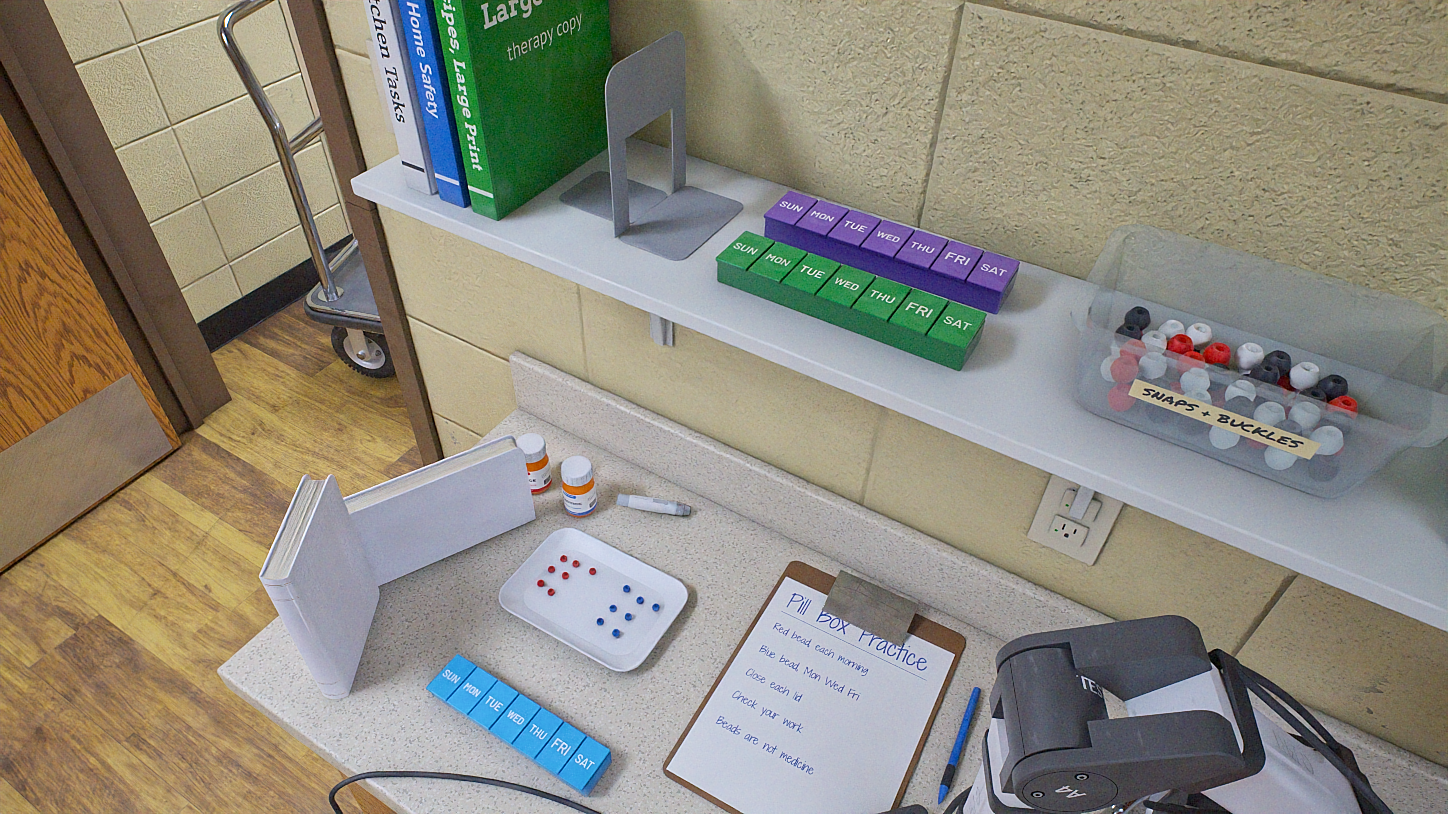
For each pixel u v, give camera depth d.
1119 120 0.666
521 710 0.944
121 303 2.059
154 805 1.635
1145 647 0.545
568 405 1.240
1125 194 0.695
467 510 1.085
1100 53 0.646
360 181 0.842
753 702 0.981
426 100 0.751
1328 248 0.642
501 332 1.259
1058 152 0.703
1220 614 0.883
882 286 0.692
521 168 0.796
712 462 1.142
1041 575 0.981
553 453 1.253
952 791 0.918
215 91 2.294
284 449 2.290
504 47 0.723
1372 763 0.866
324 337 2.621
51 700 1.779
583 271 0.744
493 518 1.118
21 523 1.986
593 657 1.003
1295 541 0.551
